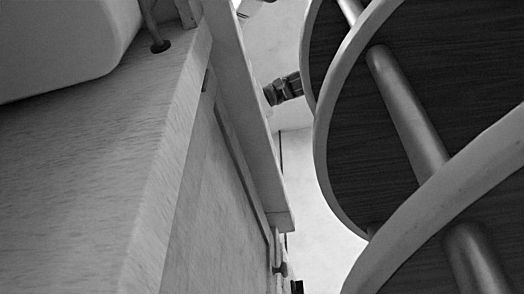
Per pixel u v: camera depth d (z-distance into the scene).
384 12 0.362
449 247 0.207
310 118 2.922
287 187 2.566
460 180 0.193
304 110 2.874
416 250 0.227
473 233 0.200
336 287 1.932
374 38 0.379
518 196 0.193
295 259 2.127
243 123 0.693
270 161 0.752
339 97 0.426
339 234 2.180
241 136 0.712
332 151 0.478
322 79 0.669
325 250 2.123
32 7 0.359
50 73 0.410
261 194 0.815
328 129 0.457
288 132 3.006
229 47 0.596
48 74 0.411
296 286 0.900
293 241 2.225
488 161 0.182
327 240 2.170
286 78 1.130
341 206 0.547
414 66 0.398
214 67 0.620
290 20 2.417
